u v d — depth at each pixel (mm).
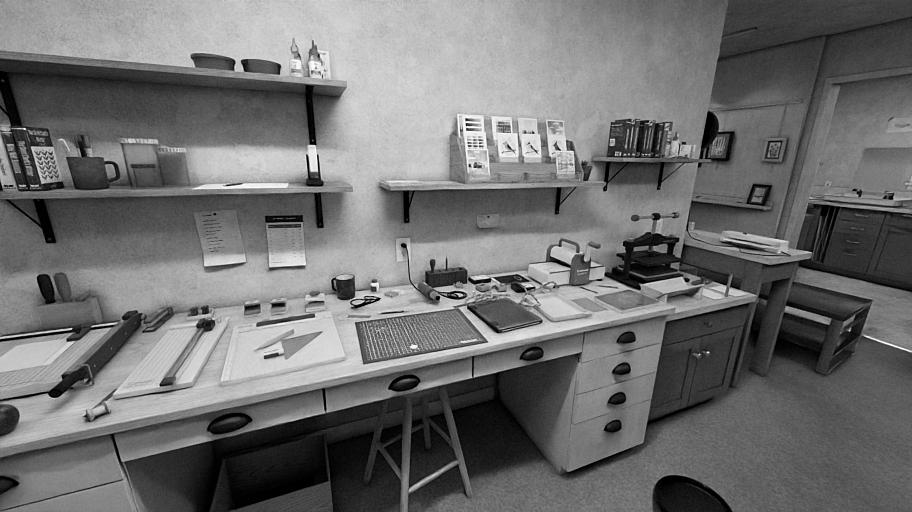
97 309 1301
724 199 3886
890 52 2751
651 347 1607
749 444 1877
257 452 1534
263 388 986
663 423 2015
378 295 1645
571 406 1536
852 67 2945
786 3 2447
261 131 1392
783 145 3344
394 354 1158
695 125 2277
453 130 1683
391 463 1435
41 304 1223
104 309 1342
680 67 2112
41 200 1197
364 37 1446
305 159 1475
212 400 936
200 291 1449
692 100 2214
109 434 872
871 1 2395
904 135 4416
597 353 1478
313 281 1610
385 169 1608
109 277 1324
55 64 985
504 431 1938
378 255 1695
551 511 1506
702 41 2127
